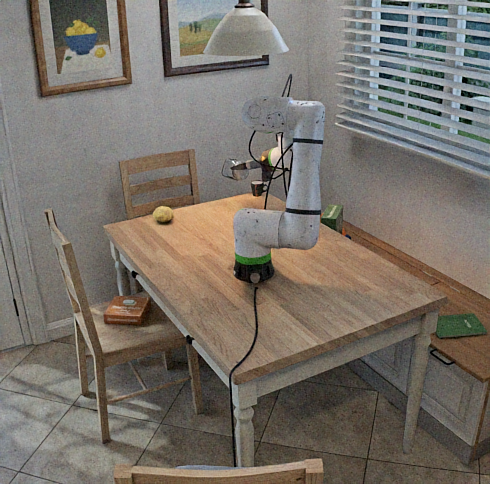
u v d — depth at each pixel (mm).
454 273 2780
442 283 2755
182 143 3230
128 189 3052
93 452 2466
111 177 3104
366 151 3154
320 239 2526
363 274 2231
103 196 3120
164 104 3098
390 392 2685
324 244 2480
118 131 3031
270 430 2570
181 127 3193
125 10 2797
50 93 2771
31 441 2525
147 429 2595
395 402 2666
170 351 2956
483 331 2355
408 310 1987
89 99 2896
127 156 3104
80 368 2747
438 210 2780
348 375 2900
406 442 2363
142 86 3004
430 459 2358
